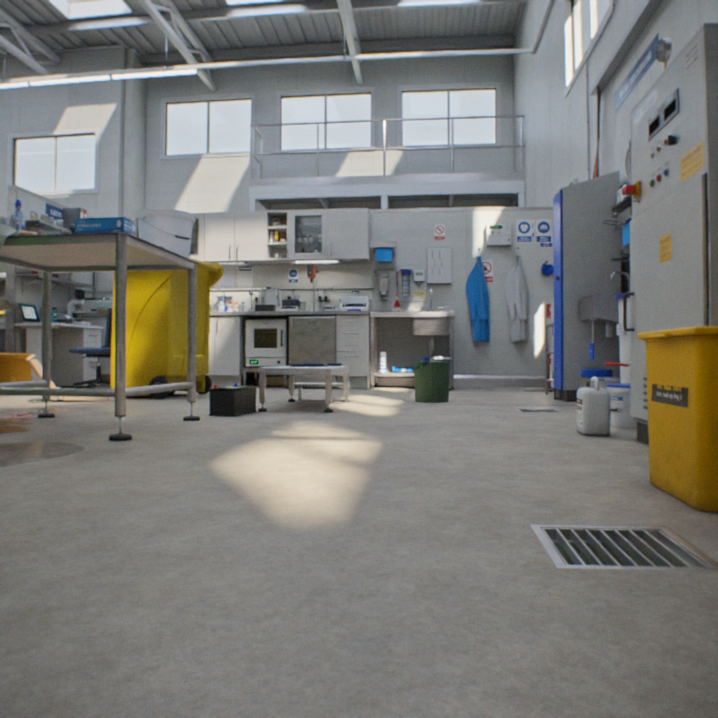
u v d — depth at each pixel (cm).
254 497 167.9
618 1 534.5
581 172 678.1
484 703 66.9
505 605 94.3
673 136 232.0
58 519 142.5
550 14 828.9
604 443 272.9
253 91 1241.9
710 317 204.9
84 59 1198.0
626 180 524.9
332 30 1150.8
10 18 1047.7
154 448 255.8
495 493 173.3
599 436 297.2
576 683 70.8
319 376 736.4
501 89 1187.8
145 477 194.2
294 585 102.9
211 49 1221.4
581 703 66.5
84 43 1181.1
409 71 1207.5
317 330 736.9
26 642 80.1
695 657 76.3
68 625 85.8
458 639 82.8
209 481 189.0
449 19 1102.5
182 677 72.3
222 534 132.5
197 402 513.7
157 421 362.1
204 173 1252.2
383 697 68.3
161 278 548.5
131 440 279.4
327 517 147.3
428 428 332.2
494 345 785.1
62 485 180.4
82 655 77.1
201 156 1251.8
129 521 141.9
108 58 1192.4
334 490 177.3
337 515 149.2
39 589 99.0
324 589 101.2
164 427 331.8
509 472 205.0
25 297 695.6
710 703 65.6
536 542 126.9
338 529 137.0
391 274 799.8
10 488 174.9
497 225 777.3
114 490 174.7
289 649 79.9
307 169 1228.9
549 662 76.1
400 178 1083.7
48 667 73.7
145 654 77.8
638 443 272.2
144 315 554.9
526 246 781.2
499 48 1188.4
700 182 207.7
